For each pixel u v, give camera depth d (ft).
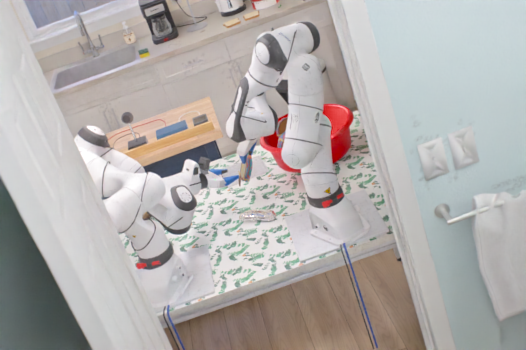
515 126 7.138
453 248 7.562
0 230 5.833
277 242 8.953
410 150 7.058
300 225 9.058
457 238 7.523
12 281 5.688
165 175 11.954
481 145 7.158
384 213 8.785
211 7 17.928
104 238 5.867
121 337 4.707
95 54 17.632
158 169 11.896
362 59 6.578
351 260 8.500
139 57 16.477
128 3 17.824
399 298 11.670
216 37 16.227
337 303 12.028
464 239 7.541
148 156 11.671
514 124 7.128
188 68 16.439
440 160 7.129
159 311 8.437
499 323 8.027
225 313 12.711
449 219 7.154
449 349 7.987
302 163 8.098
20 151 3.944
